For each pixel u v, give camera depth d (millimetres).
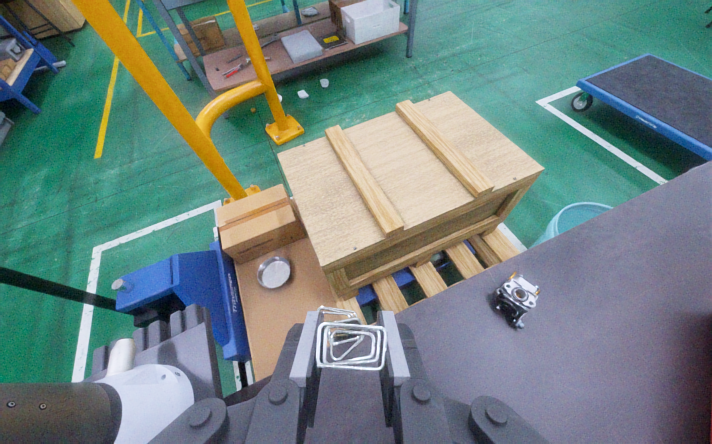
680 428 296
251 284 1114
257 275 1090
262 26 2489
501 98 1834
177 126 989
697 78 1464
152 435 263
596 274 396
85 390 232
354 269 865
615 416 307
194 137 1044
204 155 1120
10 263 1472
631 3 2386
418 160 872
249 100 2136
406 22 2627
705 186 458
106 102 2347
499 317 377
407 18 2674
